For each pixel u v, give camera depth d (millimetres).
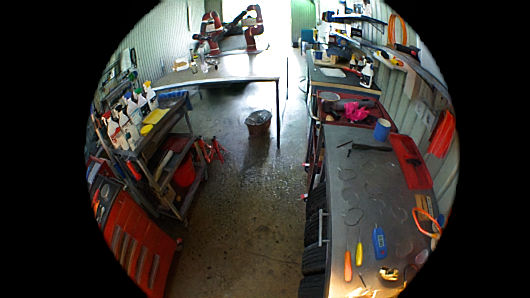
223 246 1248
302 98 2968
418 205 489
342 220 507
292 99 2944
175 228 1337
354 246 437
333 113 991
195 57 2492
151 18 3018
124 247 522
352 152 726
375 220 489
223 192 1638
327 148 750
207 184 1712
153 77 4363
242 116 2599
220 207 1518
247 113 2656
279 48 6733
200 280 1012
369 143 765
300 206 1505
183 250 1190
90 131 2131
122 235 559
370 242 436
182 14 4532
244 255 1198
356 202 549
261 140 2173
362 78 1176
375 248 406
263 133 2272
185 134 1445
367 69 1098
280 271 1098
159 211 1267
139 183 1072
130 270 493
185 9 4545
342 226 492
